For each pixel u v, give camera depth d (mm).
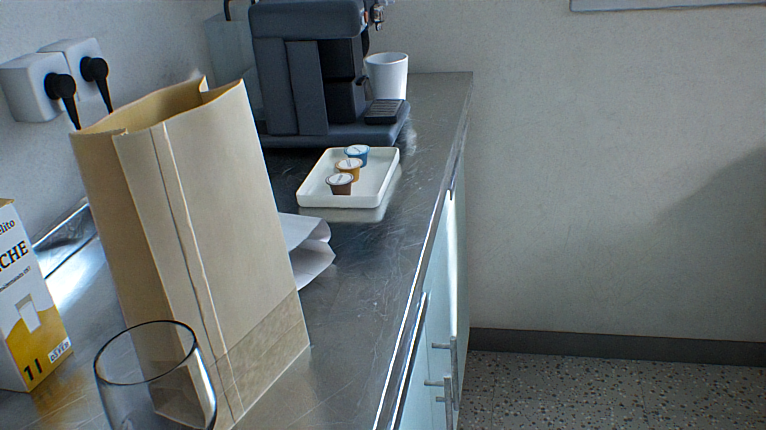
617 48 1509
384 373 659
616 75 1538
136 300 559
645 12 1461
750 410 1701
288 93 1136
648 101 1553
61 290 848
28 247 663
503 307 1916
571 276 1822
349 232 918
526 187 1719
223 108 541
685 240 1706
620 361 1902
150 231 506
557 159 1665
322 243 839
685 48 1481
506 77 1590
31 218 926
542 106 1607
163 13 1250
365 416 610
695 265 1735
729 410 1707
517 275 1854
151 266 548
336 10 1051
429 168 1085
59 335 710
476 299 1920
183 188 518
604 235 1743
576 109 1595
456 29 1557
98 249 937
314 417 614
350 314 750
